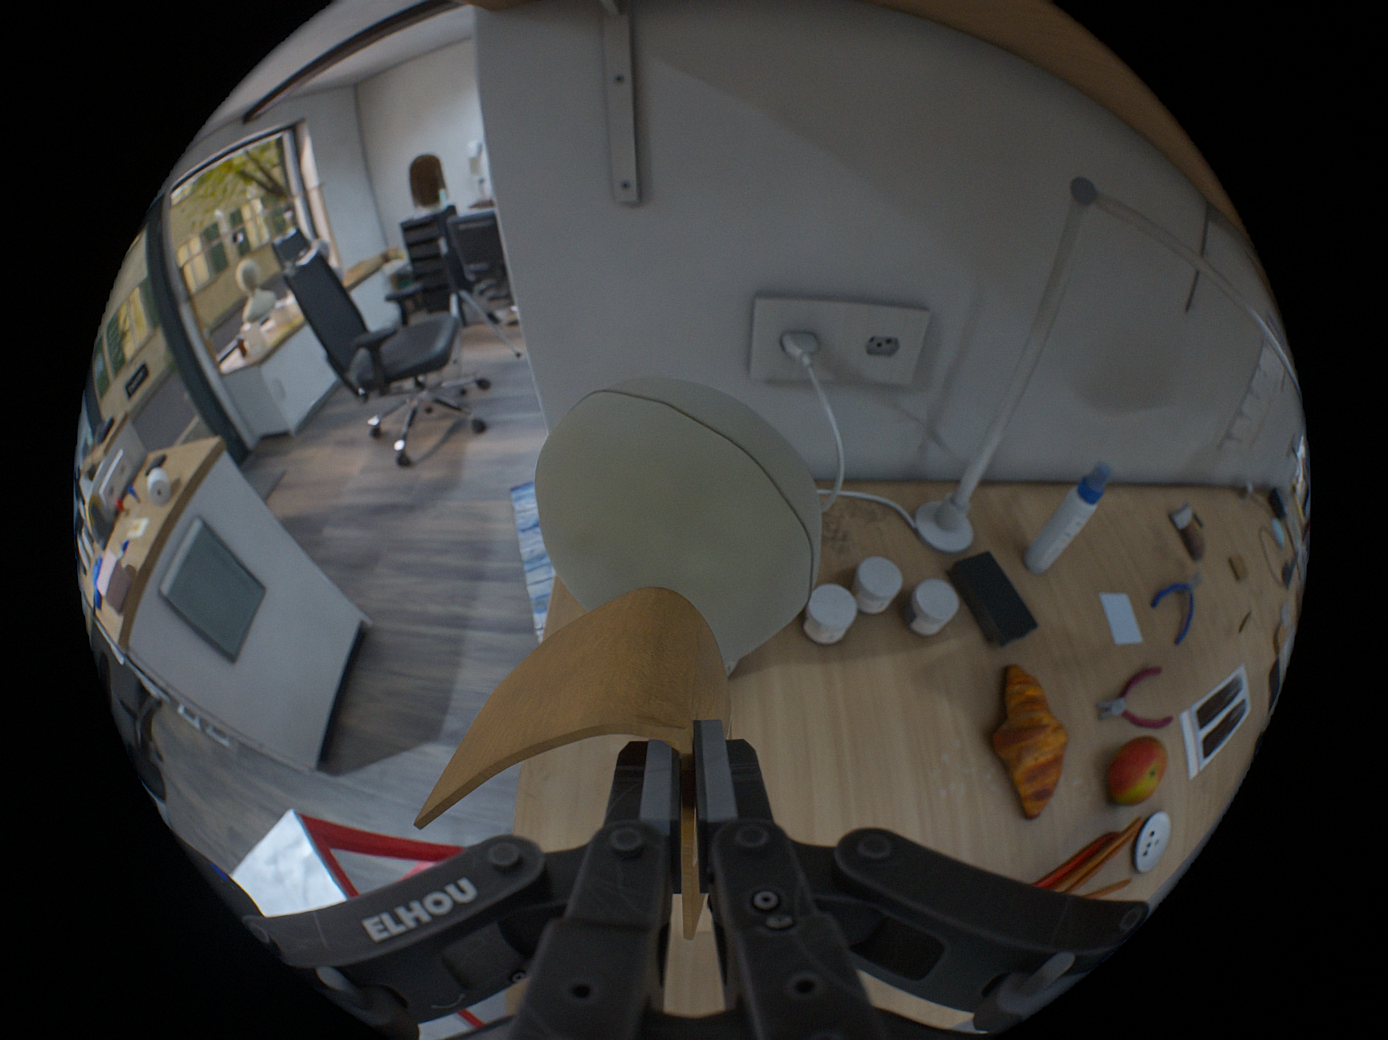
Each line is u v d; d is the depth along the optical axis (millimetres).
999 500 540
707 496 202
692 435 212
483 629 1384
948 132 261
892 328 399
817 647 413
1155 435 486
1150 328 358
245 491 813
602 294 391
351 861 798
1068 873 215
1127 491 550
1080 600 424
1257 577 382
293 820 377
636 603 149
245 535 810
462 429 2130
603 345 432
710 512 202
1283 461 468
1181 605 393
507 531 1672
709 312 407
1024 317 385
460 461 1960
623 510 208
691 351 438
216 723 591
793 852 54
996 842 265
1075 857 226
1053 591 437
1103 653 373
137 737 597
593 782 329
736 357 443
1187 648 347
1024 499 541
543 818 305
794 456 240
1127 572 444
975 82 218
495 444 2036
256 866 289
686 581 207
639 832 59
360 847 492
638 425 218
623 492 207
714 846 57
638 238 352
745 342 431
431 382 2481
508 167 296
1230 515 499
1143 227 179
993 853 258
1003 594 414
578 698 99
